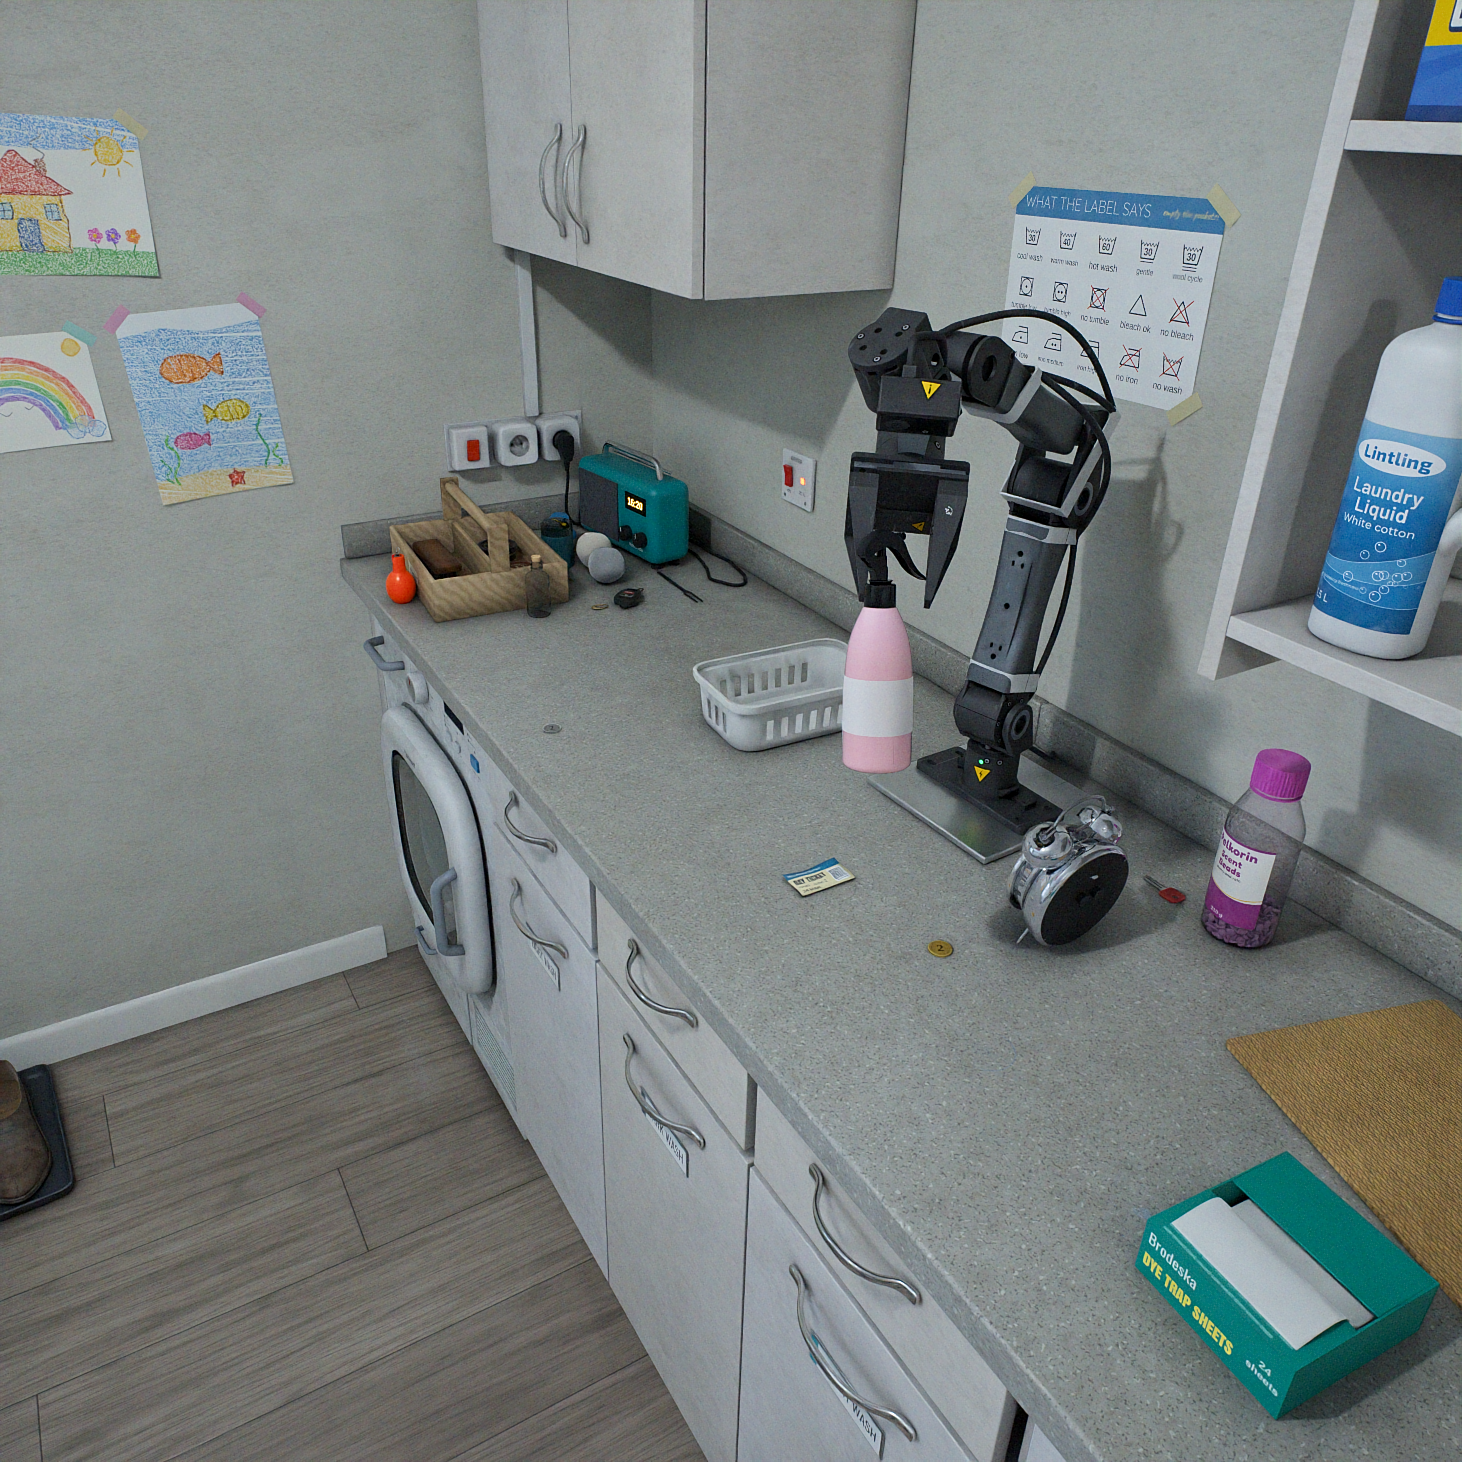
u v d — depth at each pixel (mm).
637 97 1486
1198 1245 818
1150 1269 846
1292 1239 848
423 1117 2152
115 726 2059
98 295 1779
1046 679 1547
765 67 1405
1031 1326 817
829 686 1692
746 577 2083
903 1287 939
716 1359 1398
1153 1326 819
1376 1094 1012
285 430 1999
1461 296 795
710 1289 1360
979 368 1064
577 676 1720
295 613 2140
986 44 1392
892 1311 982
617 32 1492
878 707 973
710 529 2204
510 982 1843
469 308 2073
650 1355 1637
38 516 1861
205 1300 1816
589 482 2185
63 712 2004
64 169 1692
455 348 2090
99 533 1917
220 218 1819
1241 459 1223
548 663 1757
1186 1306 819
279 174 1836
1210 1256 810
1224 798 1340
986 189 1443
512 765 1494
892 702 974
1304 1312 770
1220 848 1178
